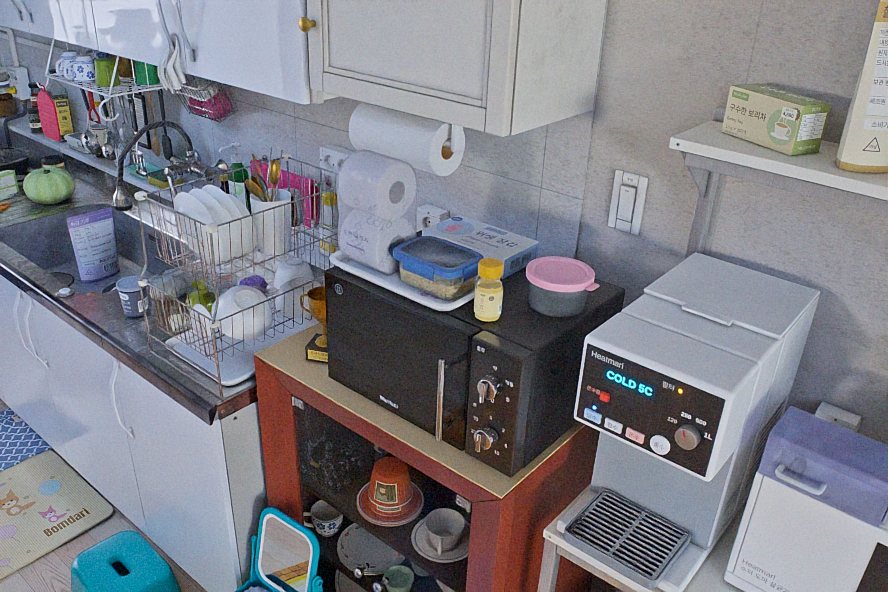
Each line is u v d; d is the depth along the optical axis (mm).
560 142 1536
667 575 1191
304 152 2071
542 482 1359
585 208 1561
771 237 1330
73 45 2719
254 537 1785
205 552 1908
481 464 1316
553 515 1459
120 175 2220
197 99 2145
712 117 1325
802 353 1365
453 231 1476
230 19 1622
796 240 1303
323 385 1510
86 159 2715
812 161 1093
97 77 2197
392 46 1361
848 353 1310
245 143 2233
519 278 1394
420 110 1357
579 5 1304
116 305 1973
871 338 1275
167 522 2013
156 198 2489
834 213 1247
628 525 1257
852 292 1271
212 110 2141
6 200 2609
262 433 1703
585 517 1270
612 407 1126
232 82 1693
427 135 1473
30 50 2965
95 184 2753
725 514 1251
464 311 1273
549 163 1570
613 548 1210
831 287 1291
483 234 1469
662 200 1442
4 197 2612
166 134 2396
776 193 1298
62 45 2774
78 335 1968
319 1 1427
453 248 1348
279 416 1661
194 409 1621
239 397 1638
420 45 1318
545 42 1260
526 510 1344
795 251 1311
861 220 1223
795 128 1094
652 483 1266
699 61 1306
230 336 1687
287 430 1672
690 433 1033
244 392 1645
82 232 2426
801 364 1373
